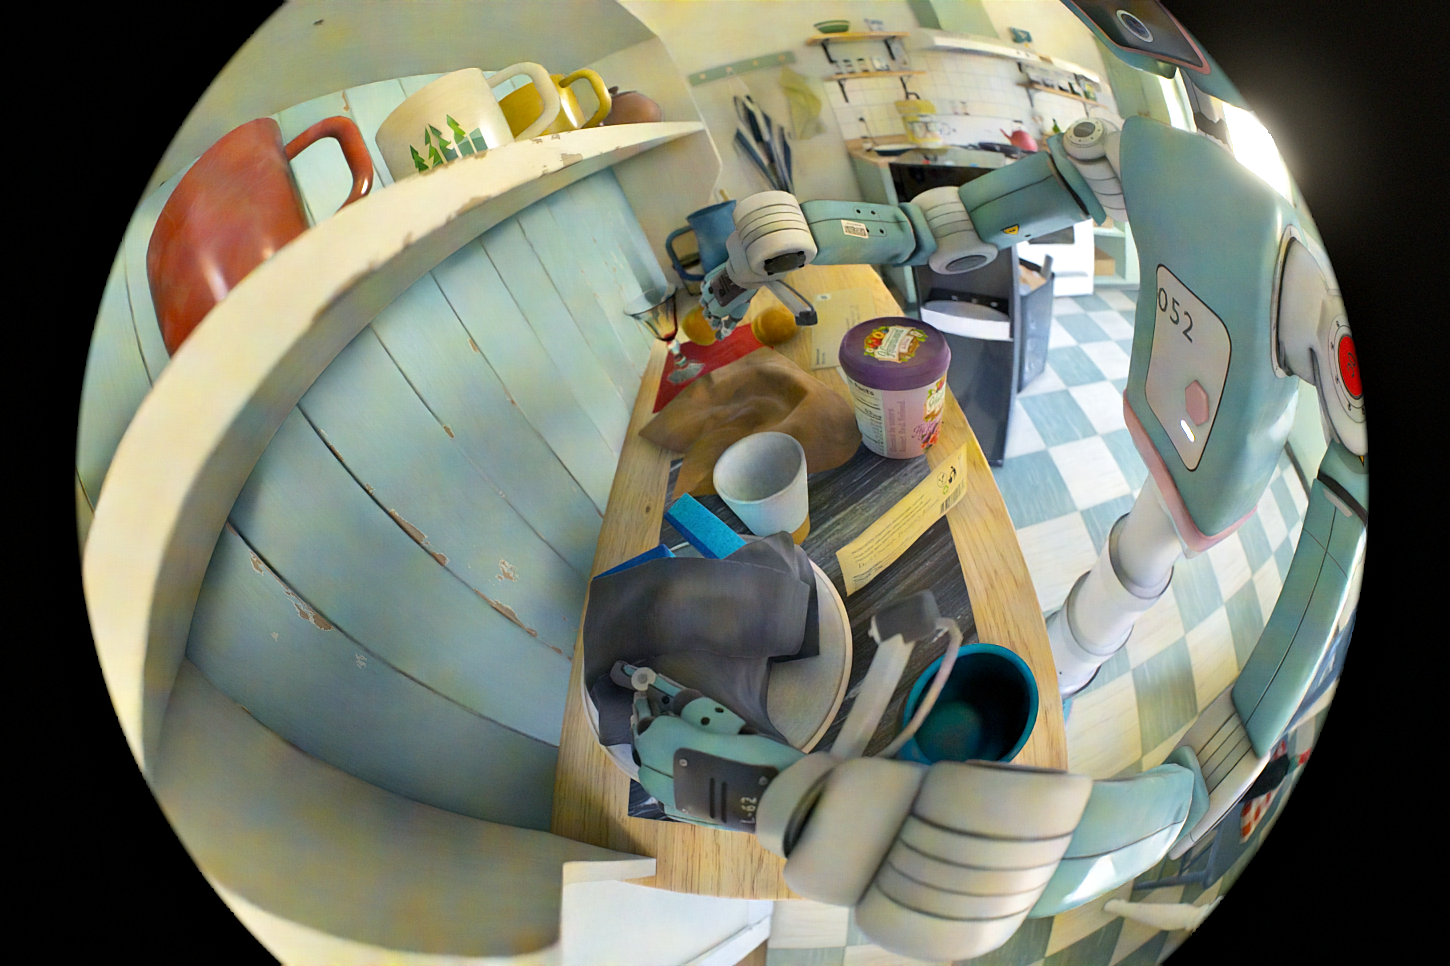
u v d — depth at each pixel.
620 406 0.646
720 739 0.140
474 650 0.295
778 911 0.693
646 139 0.268
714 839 0.257
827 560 0.395
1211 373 0.109
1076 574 0.998
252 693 0.088
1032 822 0.052
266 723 0.089
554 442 0.471
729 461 0.400
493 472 0.368
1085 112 1.073
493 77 0.140
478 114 0.143
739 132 1.828
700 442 0.556
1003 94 1.306
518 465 0.405
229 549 0.101
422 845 0.091
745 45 1.429
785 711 0.297
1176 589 0.731
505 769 0.276
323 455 0.191
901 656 0.123
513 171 0.107
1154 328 0.170
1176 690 0.541
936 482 0.342
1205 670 0.482
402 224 0.065
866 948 0.516
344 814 0.068
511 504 0.385
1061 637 0.446
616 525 0.527
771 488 0.431
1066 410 1.382
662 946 0.336
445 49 0.179
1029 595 0.295
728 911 0.549
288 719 0.109
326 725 0.137
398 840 0.080
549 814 0.296
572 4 0.225
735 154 2.016
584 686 0.339
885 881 0.069
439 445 0.306
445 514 0.302
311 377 0.135
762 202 0.296
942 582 0.337
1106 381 1.366
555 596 0.418
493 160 0.096
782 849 0.100
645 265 0.860
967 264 0.350
